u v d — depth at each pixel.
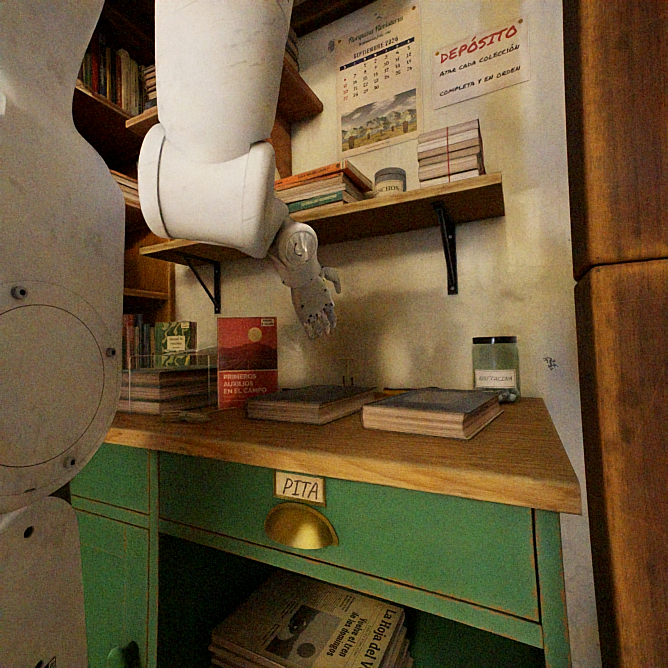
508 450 0.428
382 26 1.032
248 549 0.498
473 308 0.901
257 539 0.492
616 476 0.195
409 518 0.403
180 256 1.176
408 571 0.402
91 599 0.656
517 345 0.855
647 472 0.189
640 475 0.191
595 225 0.203
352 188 0.931
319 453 0.440
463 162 0.745
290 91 1.018
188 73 0.247
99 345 0.291
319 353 1.086
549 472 0.353
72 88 0.336
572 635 0.792
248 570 0.758
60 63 0.322
